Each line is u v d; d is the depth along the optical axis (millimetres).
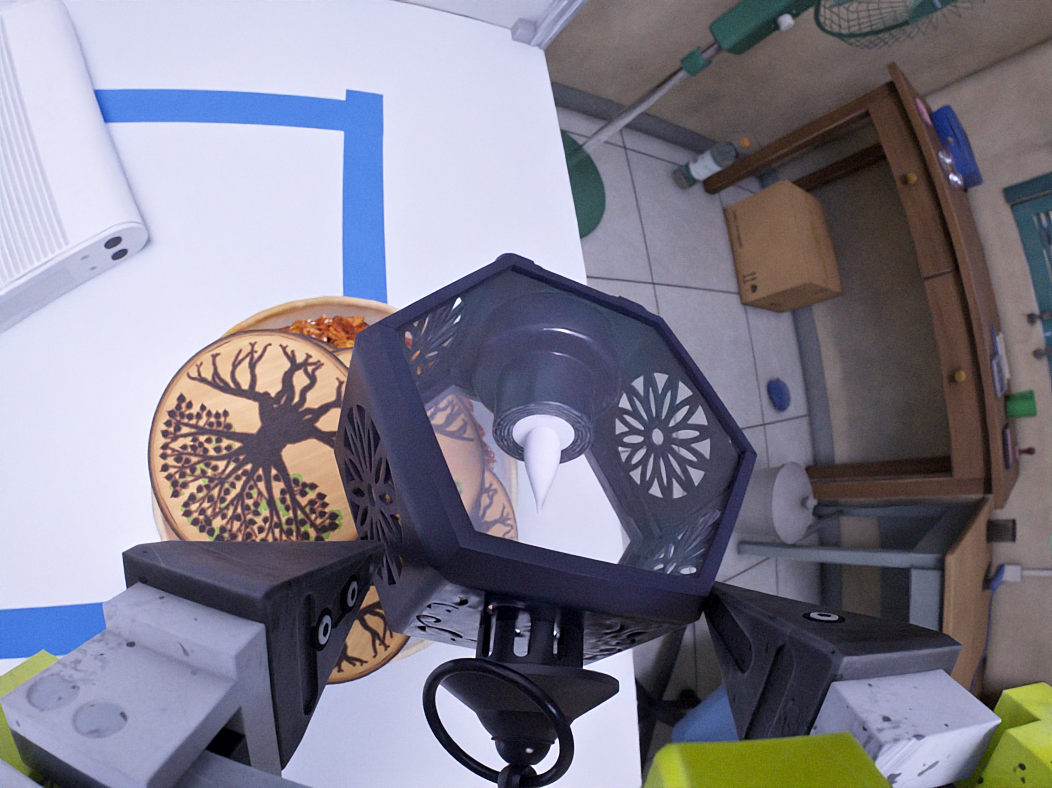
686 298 1599
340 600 88
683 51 1197
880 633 61
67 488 221
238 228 294
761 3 680
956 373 1017
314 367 186
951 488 1056
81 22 236
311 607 74
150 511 246
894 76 1030
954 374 1041
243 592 57
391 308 282
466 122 395
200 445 163
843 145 1634
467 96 400
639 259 1513
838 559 1236
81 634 210
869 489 1286
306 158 323
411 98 372
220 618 55
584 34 1124
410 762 296
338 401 186
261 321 246
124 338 250
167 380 262
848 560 1207
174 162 274
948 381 1058
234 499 163
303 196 319
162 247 267
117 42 252
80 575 217
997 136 1098
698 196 1737
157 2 268
